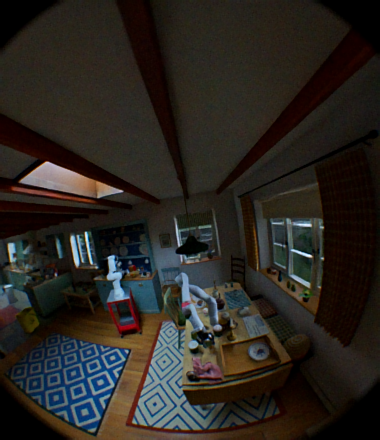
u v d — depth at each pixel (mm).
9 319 1051
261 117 584
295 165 910
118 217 2892
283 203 1342
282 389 519
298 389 435
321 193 615
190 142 827
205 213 2949
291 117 471
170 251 2844
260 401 482
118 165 938
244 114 568
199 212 2921
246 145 933
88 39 116
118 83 302
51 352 903
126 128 561
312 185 867
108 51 176
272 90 381
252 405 467
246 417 360
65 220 2662
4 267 2634
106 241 2886
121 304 2408
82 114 372
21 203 882
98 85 279
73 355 1029
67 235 2949
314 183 756
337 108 361
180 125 631
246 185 2060
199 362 692
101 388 661
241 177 1964
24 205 924
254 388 471
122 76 279
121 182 1227
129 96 375
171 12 106
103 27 101
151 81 266
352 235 403
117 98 366
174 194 2575
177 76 329
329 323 467
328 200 573
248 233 2009
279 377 466
